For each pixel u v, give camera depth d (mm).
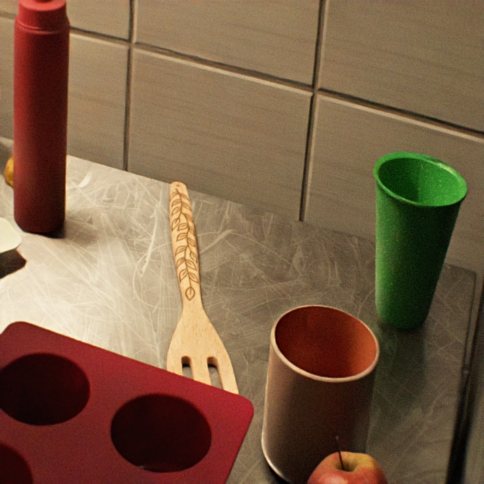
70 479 648
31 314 873
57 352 748
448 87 984
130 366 746
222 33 1032
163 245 984
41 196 960
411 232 872
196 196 1064
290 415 723
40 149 943
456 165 1007
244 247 998
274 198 1076
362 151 1031
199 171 1090
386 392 847
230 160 1076
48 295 898
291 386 715
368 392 726
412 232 872
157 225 1011
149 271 946
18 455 661
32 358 745
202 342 857
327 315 775
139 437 733
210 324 877
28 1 913
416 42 979
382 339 905
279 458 740
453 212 874
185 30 1042
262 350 873
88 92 1097
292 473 736
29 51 909
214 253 983
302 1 998
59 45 916
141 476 659
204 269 960
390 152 1023
